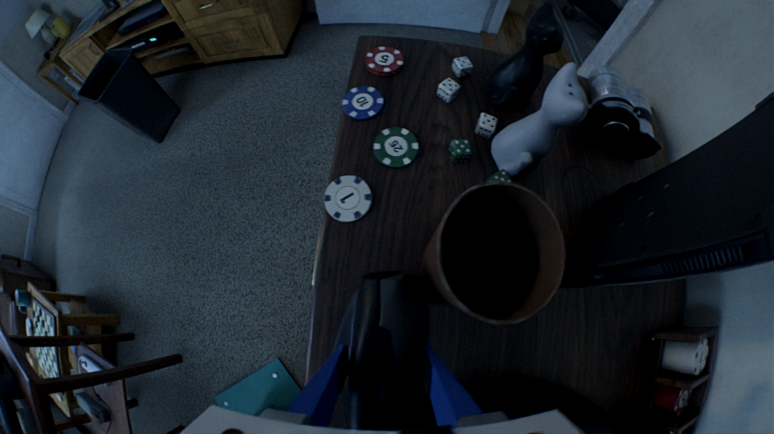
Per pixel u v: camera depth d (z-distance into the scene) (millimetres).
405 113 248
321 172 1093
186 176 1102
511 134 201
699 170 95
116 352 892
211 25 923
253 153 1120
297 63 1237
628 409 173
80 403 455
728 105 124
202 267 1006
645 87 285
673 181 122
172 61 1188
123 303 957
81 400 461
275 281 995
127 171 1123
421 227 223
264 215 1055
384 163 233
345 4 1163
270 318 962
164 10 830
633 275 107
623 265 113
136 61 770
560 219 223
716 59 121
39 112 917
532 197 136
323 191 1075
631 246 118
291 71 1225
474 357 198
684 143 220
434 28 1293
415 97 252
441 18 1216
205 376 897
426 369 141
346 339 191
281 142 1129
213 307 968
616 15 1193
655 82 259
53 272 975
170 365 822
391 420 141
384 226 223
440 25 1265
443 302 209
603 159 238
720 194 63
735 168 57
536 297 133
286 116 1160
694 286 194
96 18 682
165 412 838
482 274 208
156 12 799
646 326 195
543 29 149
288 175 1092
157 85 961
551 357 195
